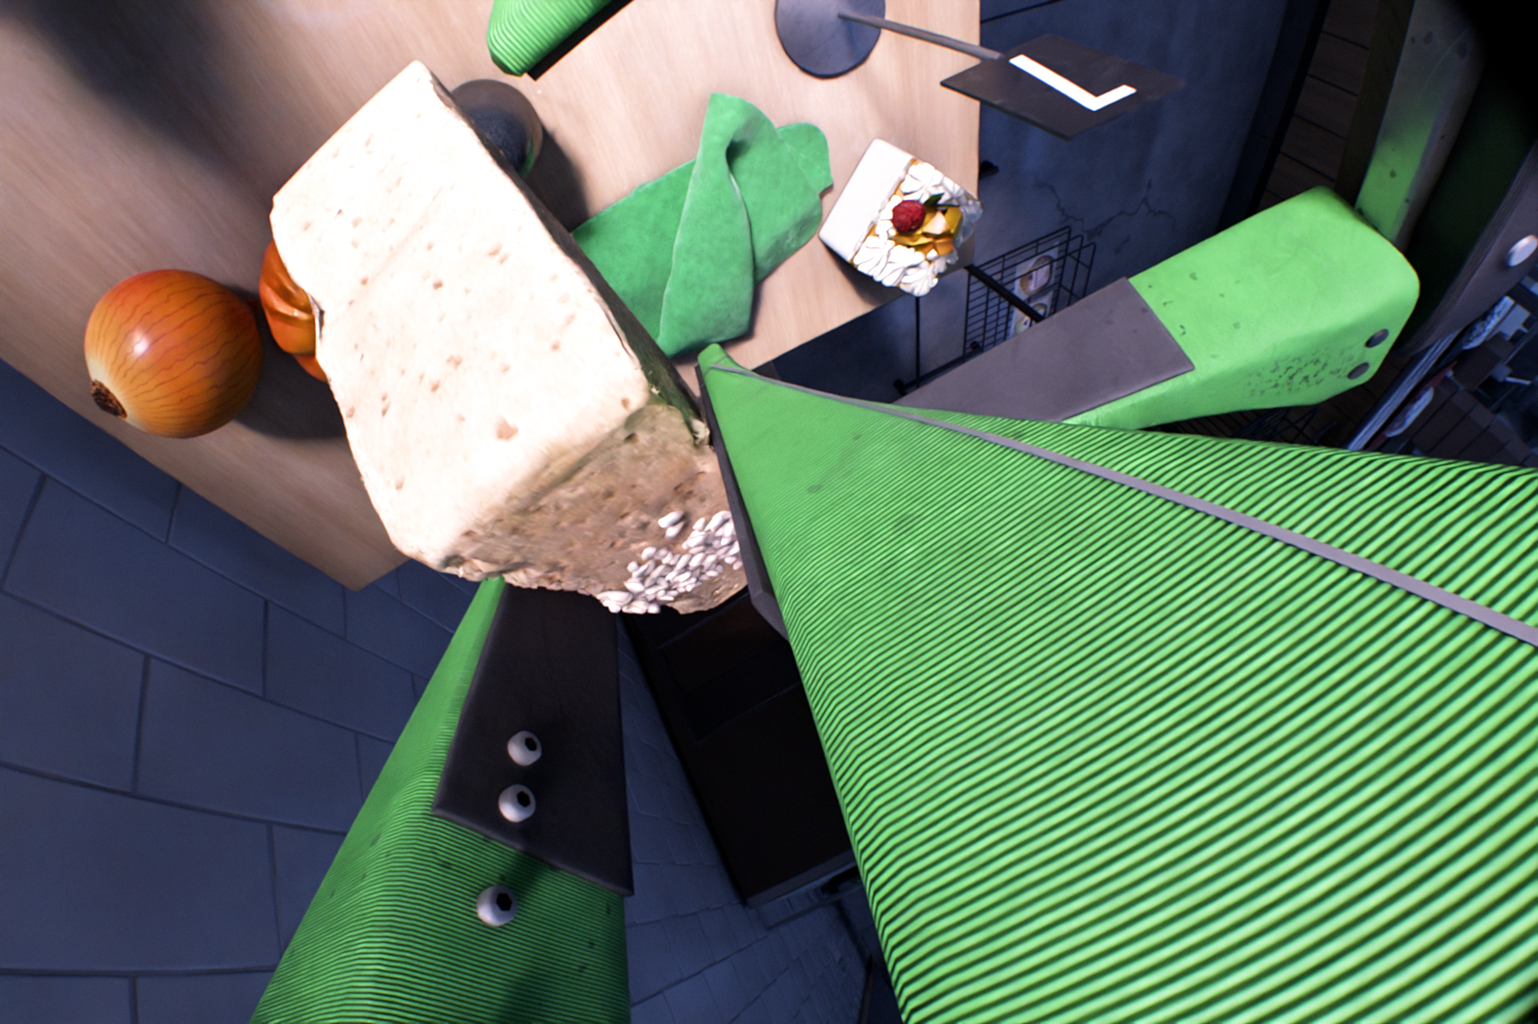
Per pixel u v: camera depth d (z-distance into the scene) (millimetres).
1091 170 1299
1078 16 949
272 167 232
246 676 410
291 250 54
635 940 786
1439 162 51
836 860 1364
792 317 436
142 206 215
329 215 53
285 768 403
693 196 315
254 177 231
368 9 199
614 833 57
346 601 590
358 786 469
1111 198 1399
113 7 152
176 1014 230
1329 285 70
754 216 342
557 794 54
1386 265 65
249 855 332
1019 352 97
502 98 216
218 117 204
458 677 56
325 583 568
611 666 76
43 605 271
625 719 1350
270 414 328
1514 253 51
